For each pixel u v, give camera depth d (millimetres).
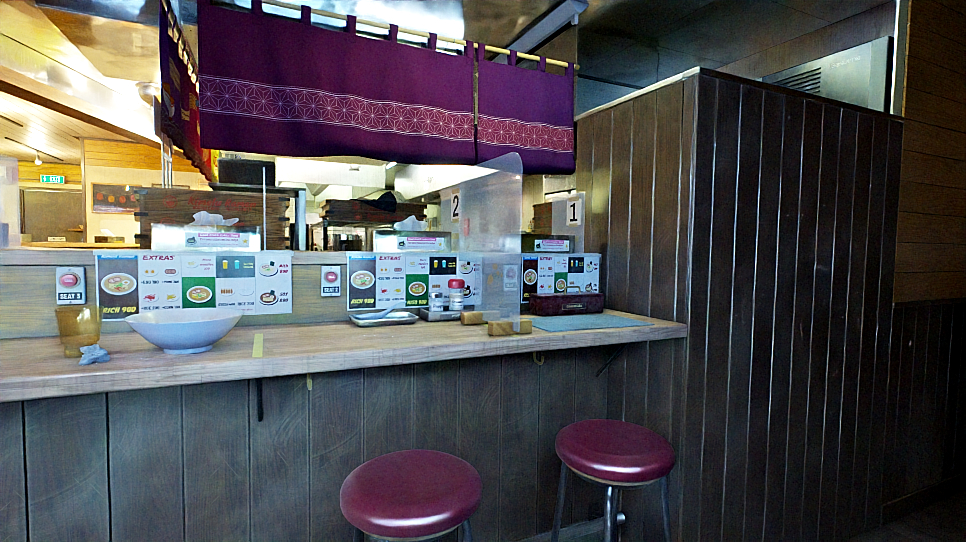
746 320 1494
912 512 2008
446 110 2447
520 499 1578
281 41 2093
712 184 1396
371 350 994
